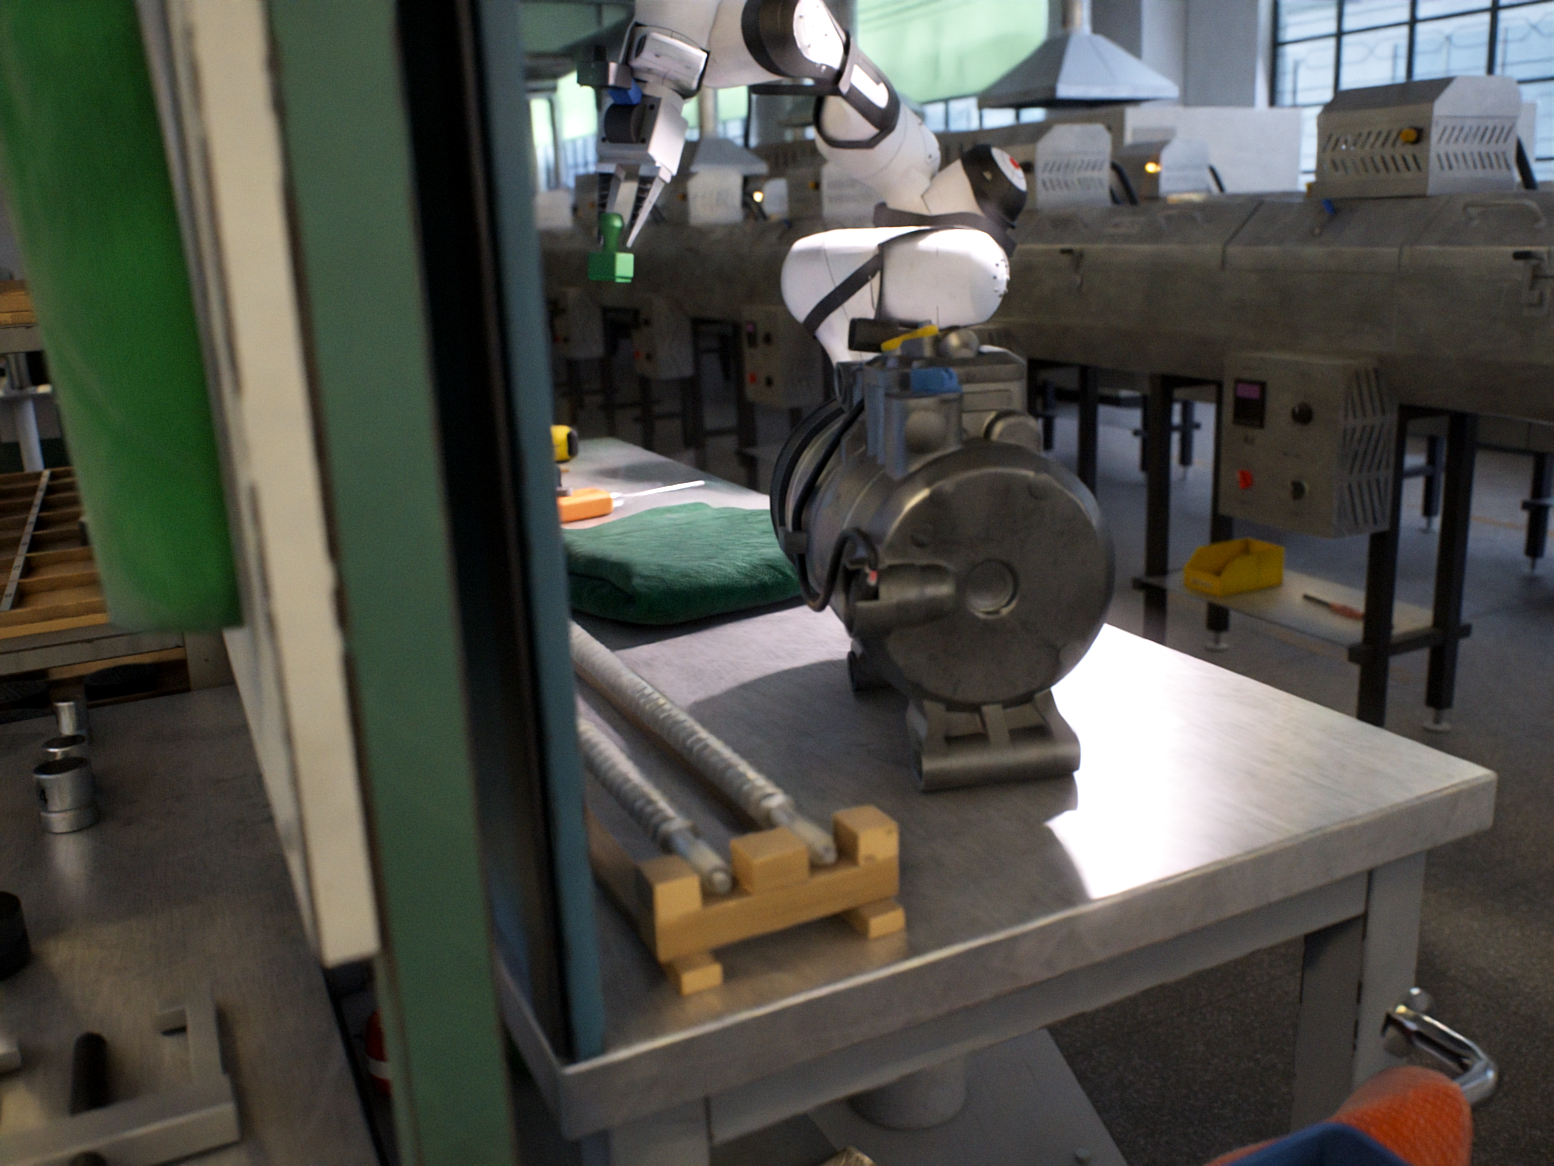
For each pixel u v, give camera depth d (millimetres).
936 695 646
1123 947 550
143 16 482
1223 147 7407
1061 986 568
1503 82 2477
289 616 336
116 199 349
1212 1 8809
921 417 619
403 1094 384
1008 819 614
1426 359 2404
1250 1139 1638
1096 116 7283
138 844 786
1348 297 2529
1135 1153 1624
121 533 373
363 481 337
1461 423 2687
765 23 1408
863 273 1433
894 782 659
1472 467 2715
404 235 329
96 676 1608
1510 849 2329
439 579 351
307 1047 581
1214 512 3360
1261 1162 462
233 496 391
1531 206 2192
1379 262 2455
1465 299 2306
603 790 664
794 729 733
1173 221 3001
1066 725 652
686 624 933
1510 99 2495
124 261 353
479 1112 389
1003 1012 556
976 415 651
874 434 691
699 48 1427
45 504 1512
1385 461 2582
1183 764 665
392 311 331
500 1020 386
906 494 623
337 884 356
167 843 786
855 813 534
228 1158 512
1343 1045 676
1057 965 535
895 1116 1664
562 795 424
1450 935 2068
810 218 4629
